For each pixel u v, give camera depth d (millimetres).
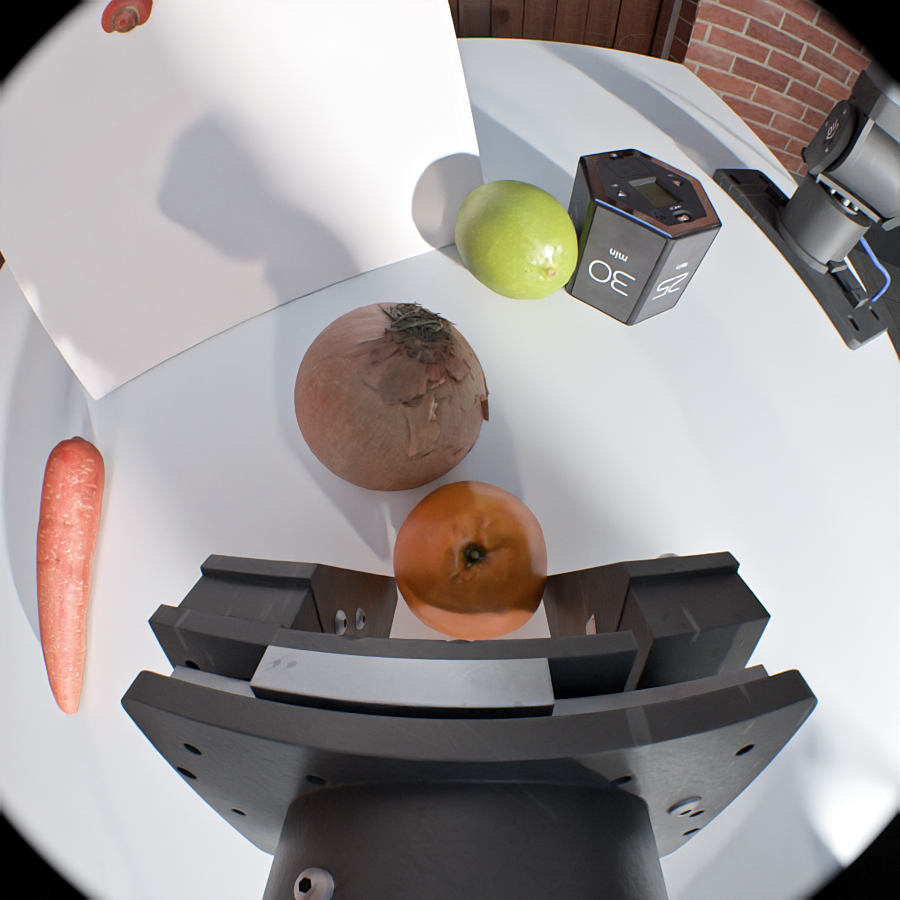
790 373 205
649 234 158
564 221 175
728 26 628
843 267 213
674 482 186
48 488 155
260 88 143
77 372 197
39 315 163
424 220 222
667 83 352
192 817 133
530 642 56
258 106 149
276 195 185
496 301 224
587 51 383
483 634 136
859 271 1288
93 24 76
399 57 153
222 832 131
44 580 144
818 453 187
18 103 81
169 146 144
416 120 180
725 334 214
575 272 206
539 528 148
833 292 217
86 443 176
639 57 387
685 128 304
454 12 867
